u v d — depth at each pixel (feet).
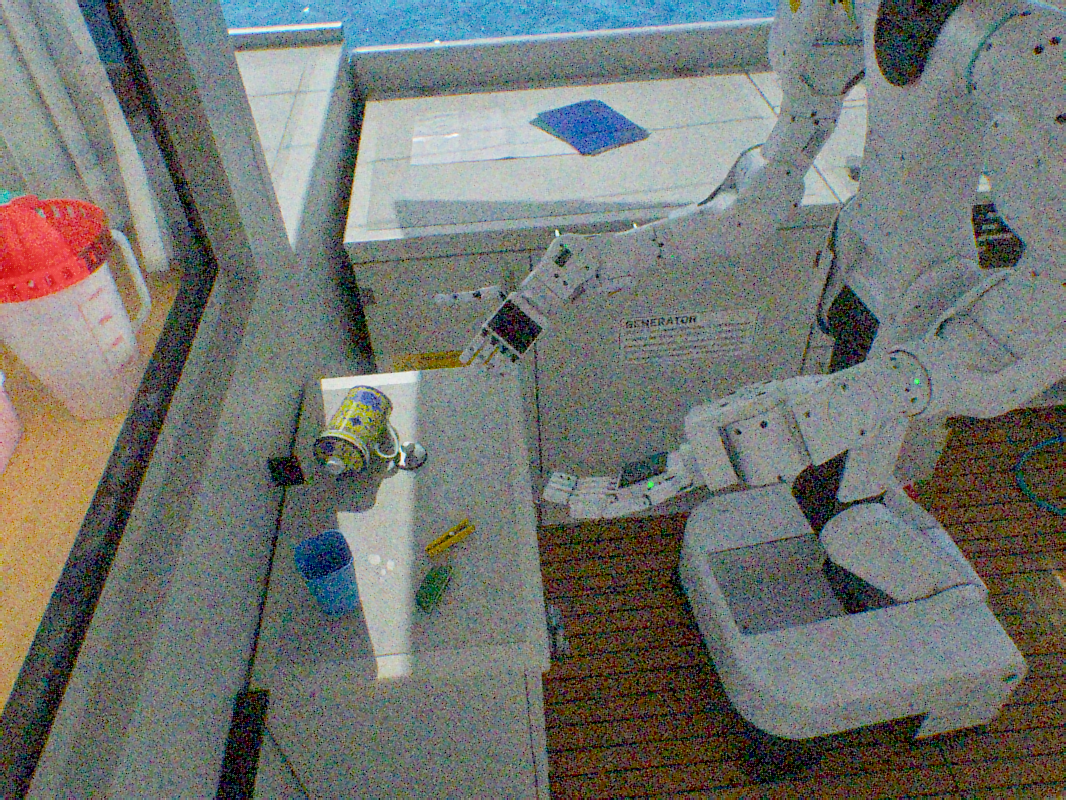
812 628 5.149
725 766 5.746
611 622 6.624
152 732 2.318
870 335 3.770
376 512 3.662
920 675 4.902
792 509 5.857
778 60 3.719
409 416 4.118
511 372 4.348
